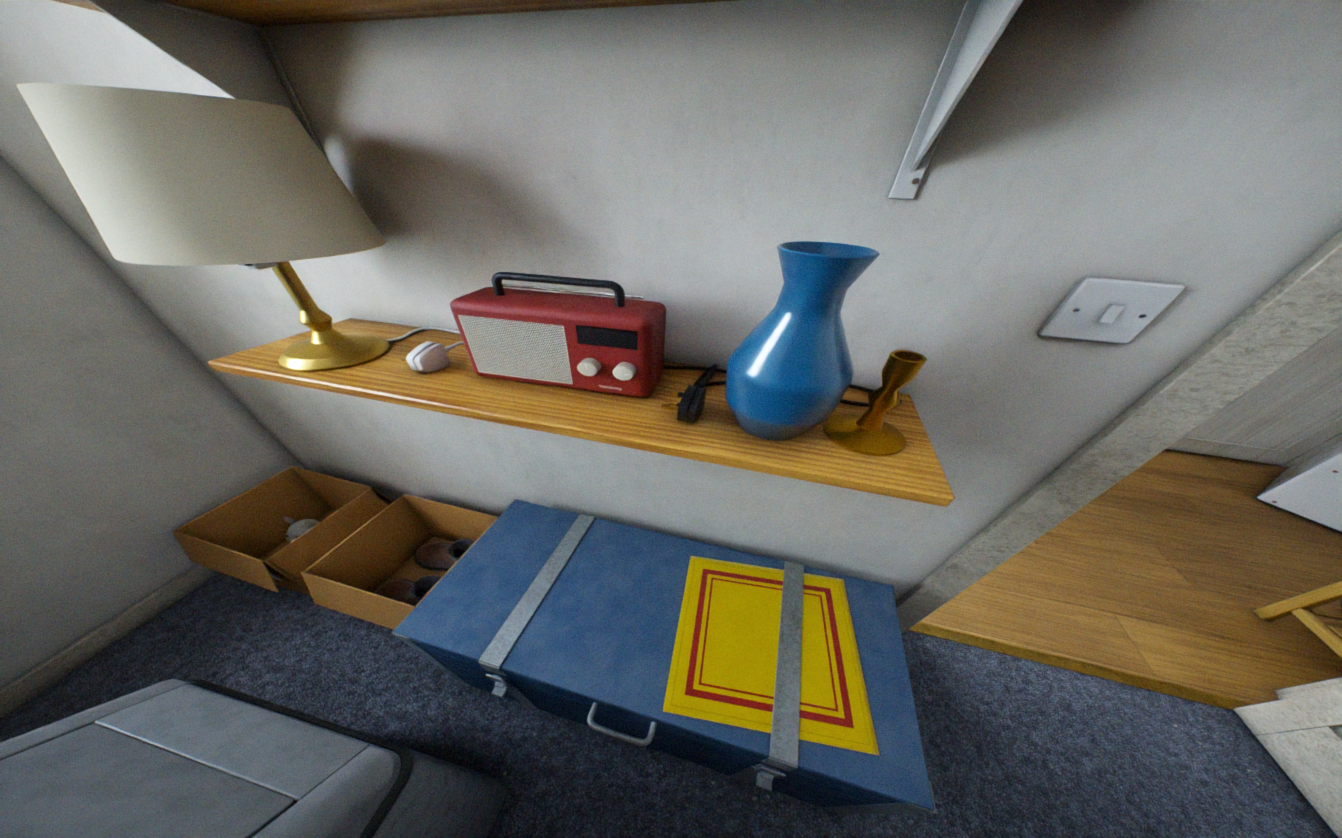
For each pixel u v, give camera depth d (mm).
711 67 392
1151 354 462
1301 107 316
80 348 876
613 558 873
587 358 502
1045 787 847
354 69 478
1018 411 553
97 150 360
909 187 412
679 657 699
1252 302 406
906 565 862
